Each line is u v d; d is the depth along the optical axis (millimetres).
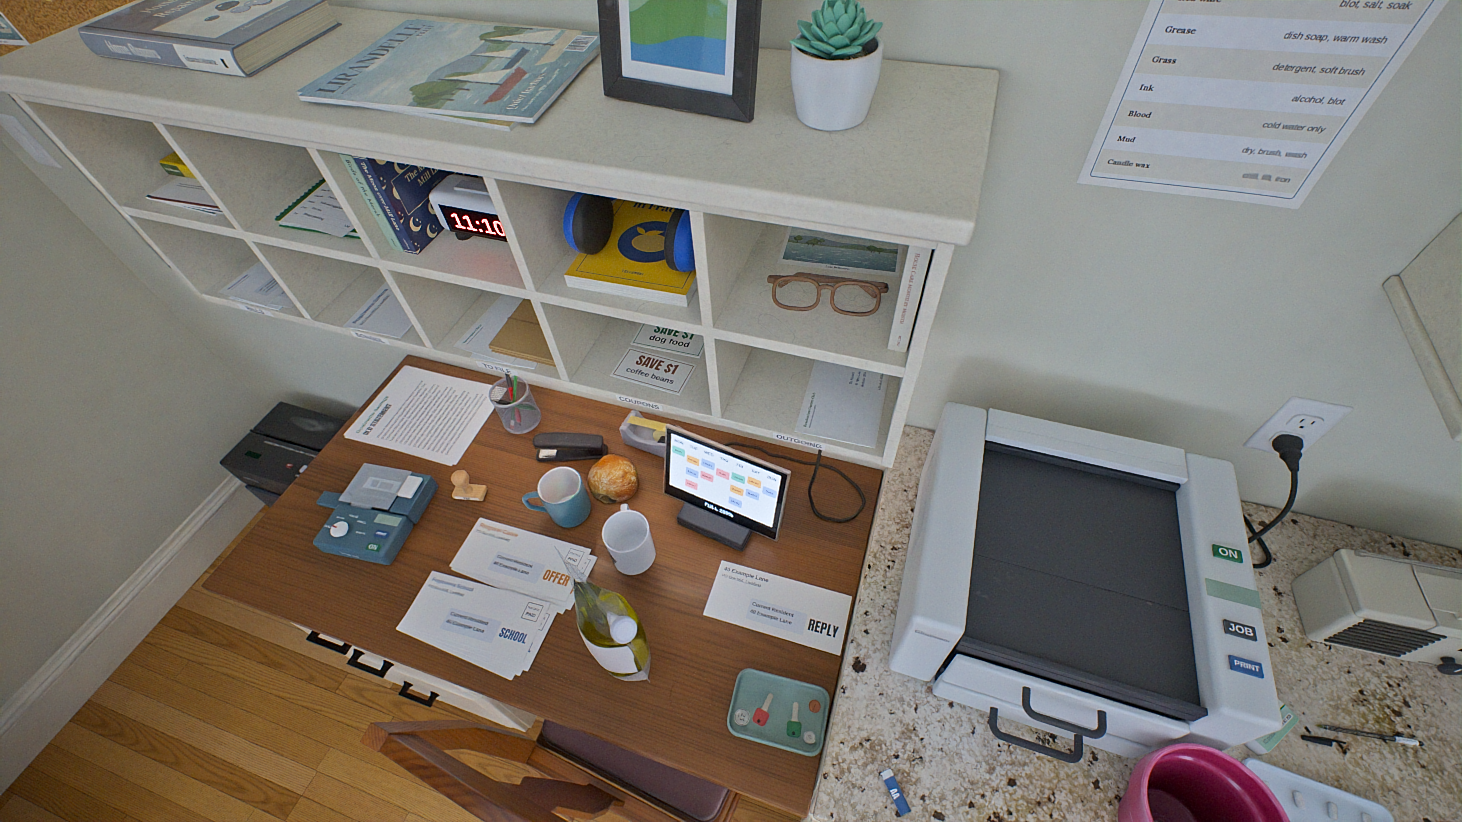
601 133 613
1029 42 640
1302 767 784
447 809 1587
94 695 1802
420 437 1367
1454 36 541
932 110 613
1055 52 639
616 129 616
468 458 1330
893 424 734
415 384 1466
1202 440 953
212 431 1972
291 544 1219
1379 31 552
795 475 1269
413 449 1348
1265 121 626
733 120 618
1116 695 697
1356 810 753
